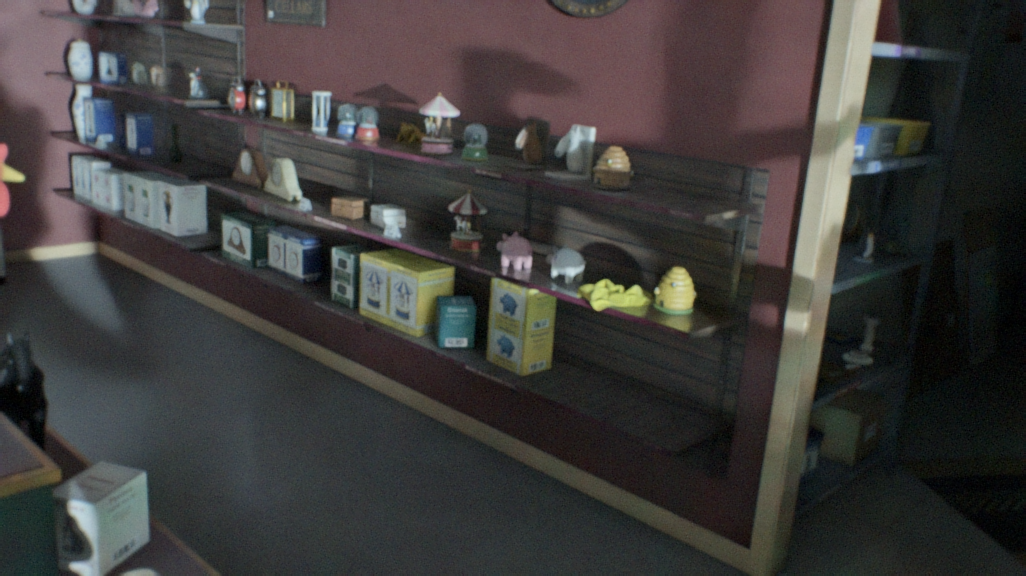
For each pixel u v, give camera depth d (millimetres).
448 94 3407
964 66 3122
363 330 4018
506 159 3158
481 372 3040
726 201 2585
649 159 2805
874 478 3461
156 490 3028
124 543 1837
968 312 4766
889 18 2832
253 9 4248
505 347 3059
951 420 4078
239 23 4334
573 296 2704
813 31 2392
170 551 1883
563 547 2850
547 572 2710
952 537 3067
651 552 2854
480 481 3235
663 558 2825
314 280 3952
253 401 3784
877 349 3376
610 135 2908
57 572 1643
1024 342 5318
